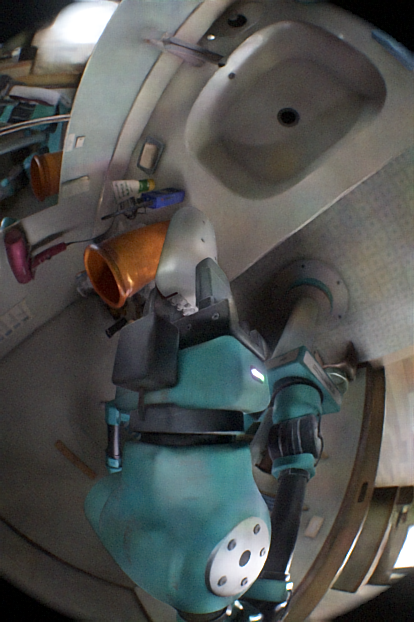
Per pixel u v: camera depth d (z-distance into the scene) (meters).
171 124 0.367
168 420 0.082
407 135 0.119
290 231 0.393
